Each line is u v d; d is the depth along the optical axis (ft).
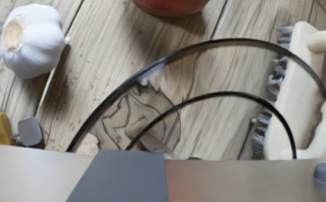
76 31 0.618
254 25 0.789
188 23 0.713
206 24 0.732
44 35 0.460
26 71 0.495
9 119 0.595
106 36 0.646
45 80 0.614
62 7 0.593
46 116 0.629
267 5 0.794
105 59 0.656
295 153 0.382
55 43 0.482
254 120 0.245
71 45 0.620
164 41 0.700
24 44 0.450
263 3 0.788
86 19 0.620
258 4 0.781
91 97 0.662
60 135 0.650
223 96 0.317
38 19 0.462
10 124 0.598
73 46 0.622
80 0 0.605
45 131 0.635
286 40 0.847
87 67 0.644
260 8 0.786
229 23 0.757
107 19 0.638
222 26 0.750
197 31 0.727
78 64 0.635
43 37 0.459
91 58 0.644
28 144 0.596
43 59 0.483
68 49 0.619
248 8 0.771
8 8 0.543
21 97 0.598
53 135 0.644
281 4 0.815
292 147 0.379
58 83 0.626
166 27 0.694
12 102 0.591
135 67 0.687
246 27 0.780
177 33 0.708
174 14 0.577
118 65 0.671
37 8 0.470
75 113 0.655
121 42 0.662
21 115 0.605
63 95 0.636
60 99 0.635
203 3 0.536
